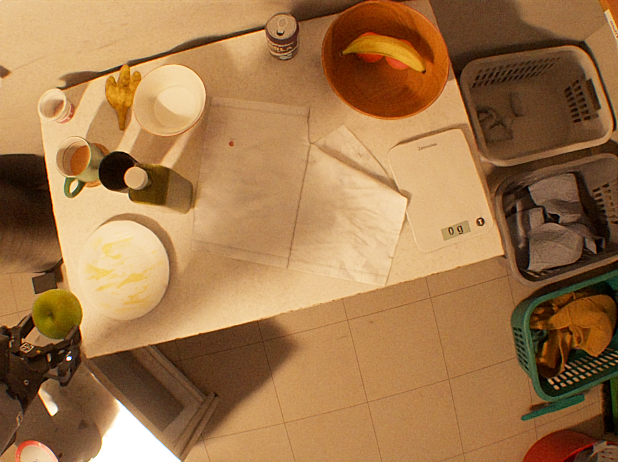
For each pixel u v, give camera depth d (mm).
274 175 1025
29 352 608
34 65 915
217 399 1703
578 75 1634
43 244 1534
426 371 1752
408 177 1009
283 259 1017
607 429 1708
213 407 1611
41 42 838
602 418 1741
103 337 1013
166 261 1001
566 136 1785
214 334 1758
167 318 1015
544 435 1740
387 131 1031
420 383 1750
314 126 1031
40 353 614
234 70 1036
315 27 1041
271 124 1029
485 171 1782
